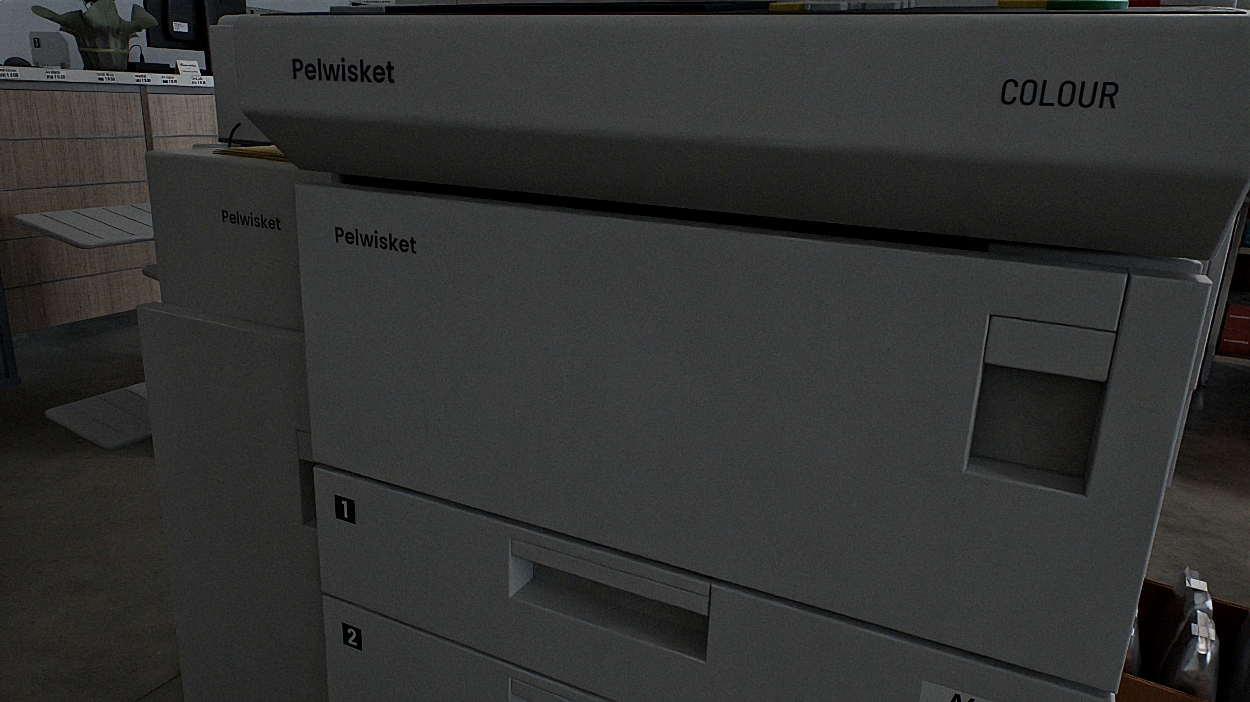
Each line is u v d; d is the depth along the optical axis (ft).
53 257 9.305
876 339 1.581
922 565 1.642
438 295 2.017
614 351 1.838
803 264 1.610
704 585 1.873
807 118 1.399
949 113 1.303
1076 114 1.230
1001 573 1.578
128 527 5.955
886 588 1.686
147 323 2.847
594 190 1.757
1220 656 4.155
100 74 9.393
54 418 3.682
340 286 2.150
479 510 2.150
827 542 1.719
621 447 1.886
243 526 2.870
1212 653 3.441
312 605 2.804
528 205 1.903
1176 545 6.347
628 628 2.032
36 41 10.681
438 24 1.672
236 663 3.071
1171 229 1.300
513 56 1.614
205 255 2.769
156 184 2.796
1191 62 1.156
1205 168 1.178
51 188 9.174
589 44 1.540
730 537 1.816
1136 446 1.429
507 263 1.908
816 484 1.701
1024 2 1.553
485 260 1.933
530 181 1.811
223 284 2.763
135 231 3.570
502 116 1.655
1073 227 1.370
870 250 1.549
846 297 1.588
